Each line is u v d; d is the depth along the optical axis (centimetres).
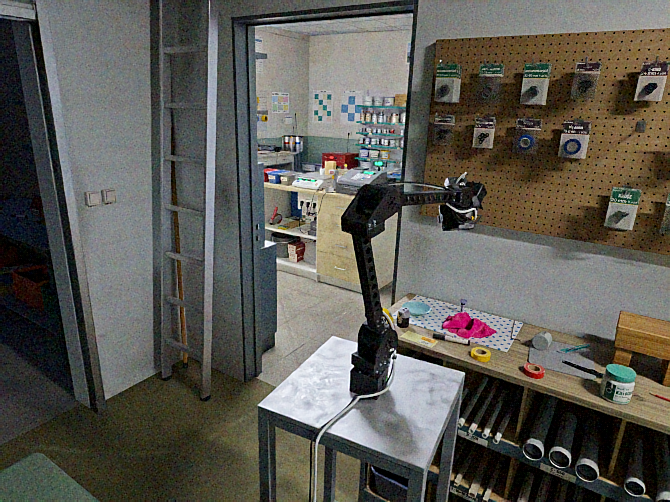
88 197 231.2
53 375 287.9
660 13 135.4
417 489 102.4
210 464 221.6
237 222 255.9
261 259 299.3
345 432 110.2
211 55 222.9
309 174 458.4
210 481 211.6
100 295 250.6
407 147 189.5
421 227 194.8
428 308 185.4
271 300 317.1
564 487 165.6
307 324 366.2
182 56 248.1
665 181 142.7
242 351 281.1
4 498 73.7
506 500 163.0
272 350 325.8
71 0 209.9
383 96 806.7
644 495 134.7
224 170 251.6
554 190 160.7
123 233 255.1
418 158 188.0
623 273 157.2
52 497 74.1
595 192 153.9
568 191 158.3
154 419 251.4
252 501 201.8
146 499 201.0
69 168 215.3
